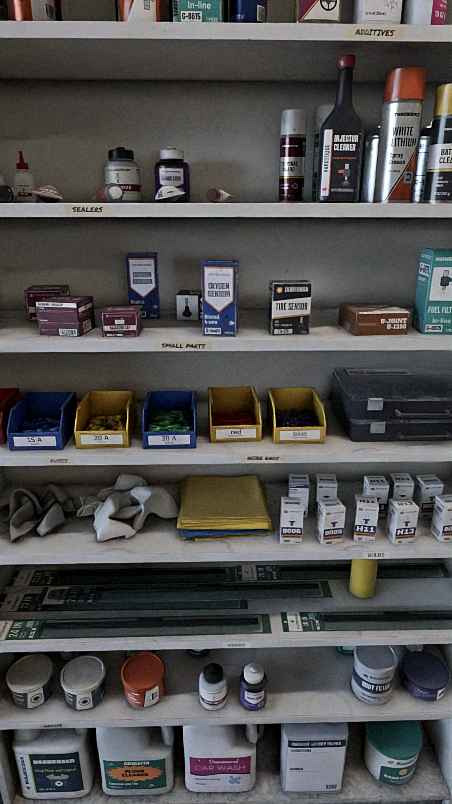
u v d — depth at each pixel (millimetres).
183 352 1245
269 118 1071
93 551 1104
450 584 1366
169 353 1245
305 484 1191
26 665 1333
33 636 1199
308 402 1168
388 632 1213
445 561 1437
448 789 1425
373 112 1072
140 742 1343
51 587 1318
